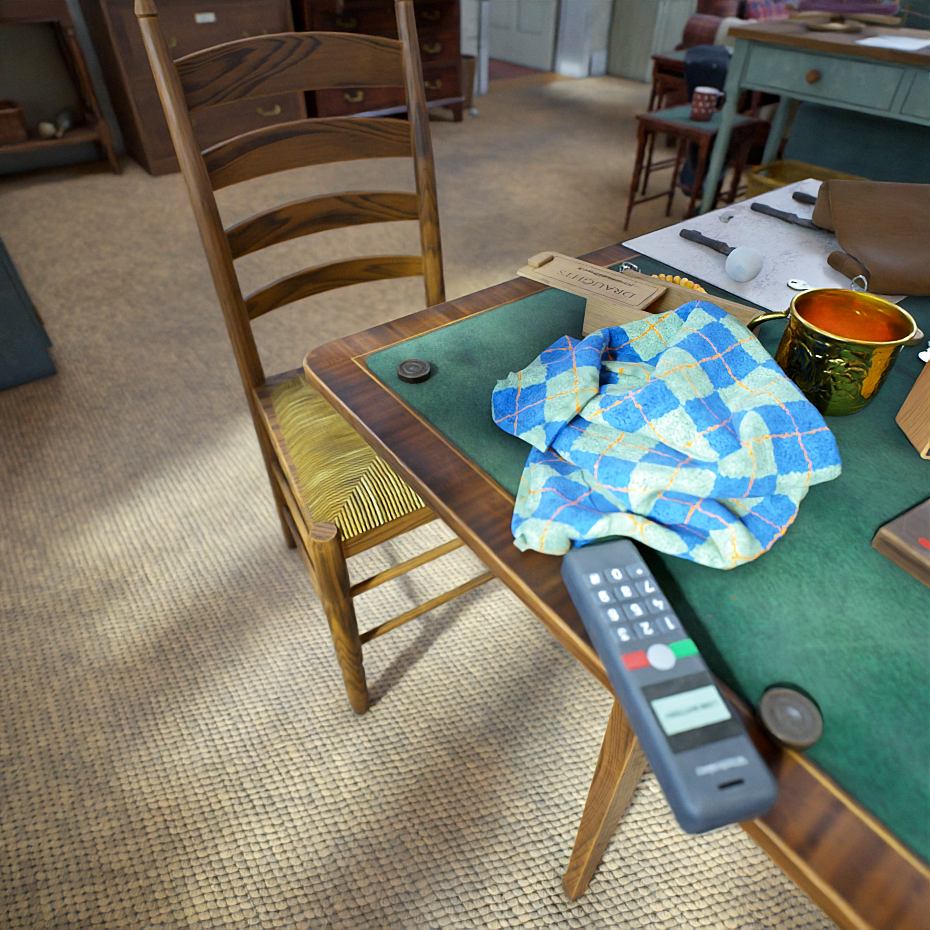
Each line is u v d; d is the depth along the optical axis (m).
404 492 0.838
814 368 0.491
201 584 1.278
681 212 2.841
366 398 0.538
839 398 0.495
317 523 0.799
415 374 0.551
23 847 0.921
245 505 1.446
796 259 0.745
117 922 0.854
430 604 1.009
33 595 1.255
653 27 4.643
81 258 2.438
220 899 0.875
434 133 3.792
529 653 1.164
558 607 0.379
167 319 2.086
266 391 1.031
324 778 0.996
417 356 0.587
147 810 0.960
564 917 0.861
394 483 0.844
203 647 1.170
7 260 1.623
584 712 1.080
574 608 0.379
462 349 0.597
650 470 0.403
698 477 0.397
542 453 0.468
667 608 0.347
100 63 3.120
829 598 0.384
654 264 0.739
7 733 1.047
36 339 1.760
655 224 2.732
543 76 5.046
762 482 0.410
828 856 0.281
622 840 0.933
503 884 0.890
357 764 1.013
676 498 0.413
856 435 0.502
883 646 0.360
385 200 1.031
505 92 4.628
